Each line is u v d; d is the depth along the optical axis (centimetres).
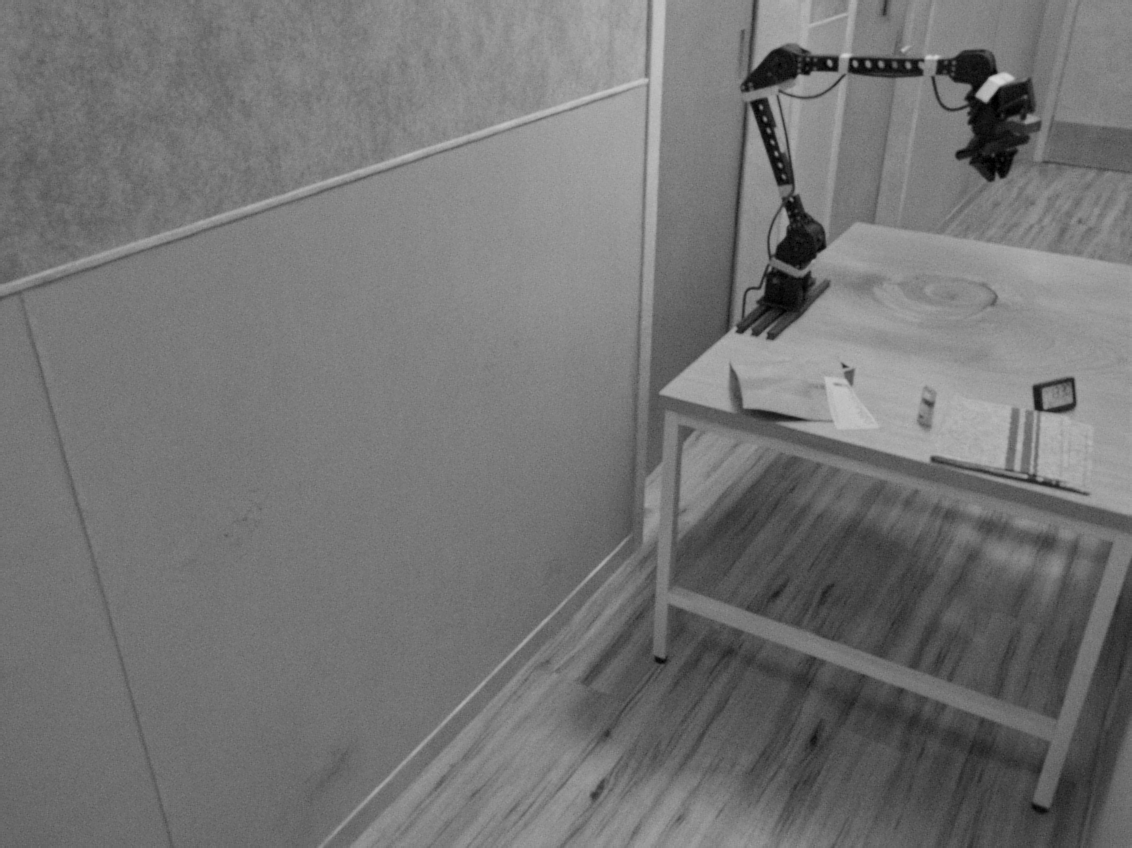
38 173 109.6
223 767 158.7
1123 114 614.4
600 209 214.7
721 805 203.2
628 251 230.6
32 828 130.5
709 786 207.4
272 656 161.8
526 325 201.4
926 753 215.1
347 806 191.0
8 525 116.7
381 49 148.7
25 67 105.6
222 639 151.2
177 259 127.1
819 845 194.9
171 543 138.1
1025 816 200.8
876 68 213.3
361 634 180.8
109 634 133.1
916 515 294.2
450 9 159.2
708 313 320.0
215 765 157.0
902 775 209.9
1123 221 539.2
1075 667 184.3
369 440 168.7
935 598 260.8
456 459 192.4
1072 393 198.5
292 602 162.6
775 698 229.4
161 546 136.8
